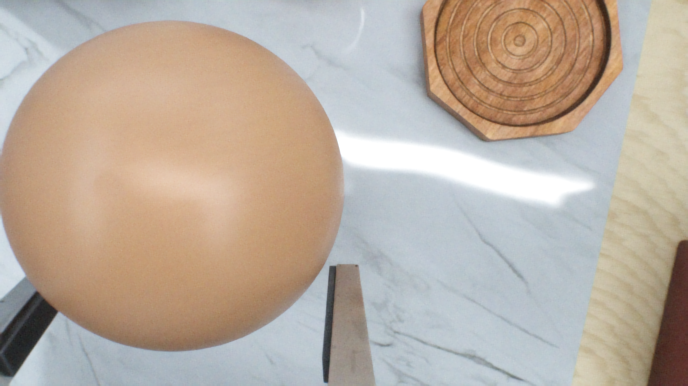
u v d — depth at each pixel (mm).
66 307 104
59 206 93
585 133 270
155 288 97
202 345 115
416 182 274
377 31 272
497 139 258
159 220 92
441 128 272
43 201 94
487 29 261
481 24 261
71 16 278
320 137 115
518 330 274
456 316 275
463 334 275
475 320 274
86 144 92
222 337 114
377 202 275
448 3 261
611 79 255
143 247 93
